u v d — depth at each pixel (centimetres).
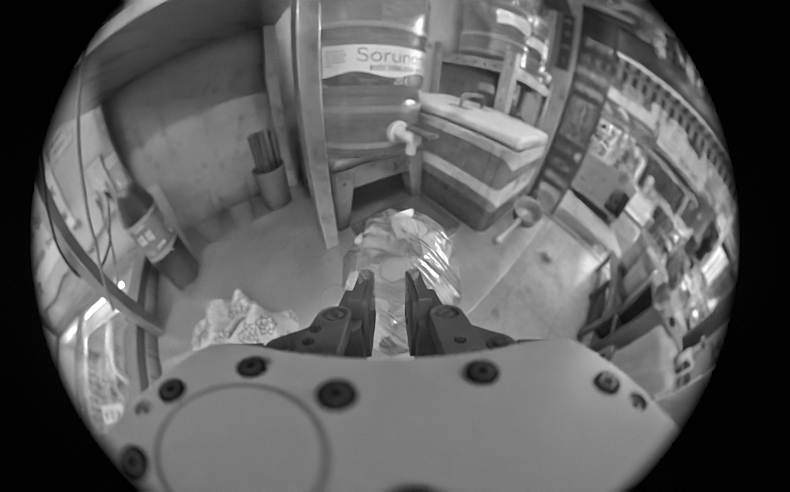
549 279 130.9
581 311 107.9
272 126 45.2
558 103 124.7
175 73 17.8
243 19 15.3
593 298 108.9
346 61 22.9
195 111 28.1
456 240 45.5
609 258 117.9
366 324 7.5
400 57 24.1
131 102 12.3
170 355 19.9
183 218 40.6
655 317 29.8
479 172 38.8
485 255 42.7
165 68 14.8
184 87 22.0
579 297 117.0
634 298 52.0
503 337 5.2
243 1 9.3
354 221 48.1
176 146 29.2
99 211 14.7
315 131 24.6
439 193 51.4
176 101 22.6
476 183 40.7
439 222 45.8
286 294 33.9
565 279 130.4
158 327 21.1
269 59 29.9
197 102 27.0
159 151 26.0
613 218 189.6
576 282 127.7
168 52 10.9
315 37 15.3
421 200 51.3
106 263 20.5
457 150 40.8
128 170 20.4
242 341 25.0
